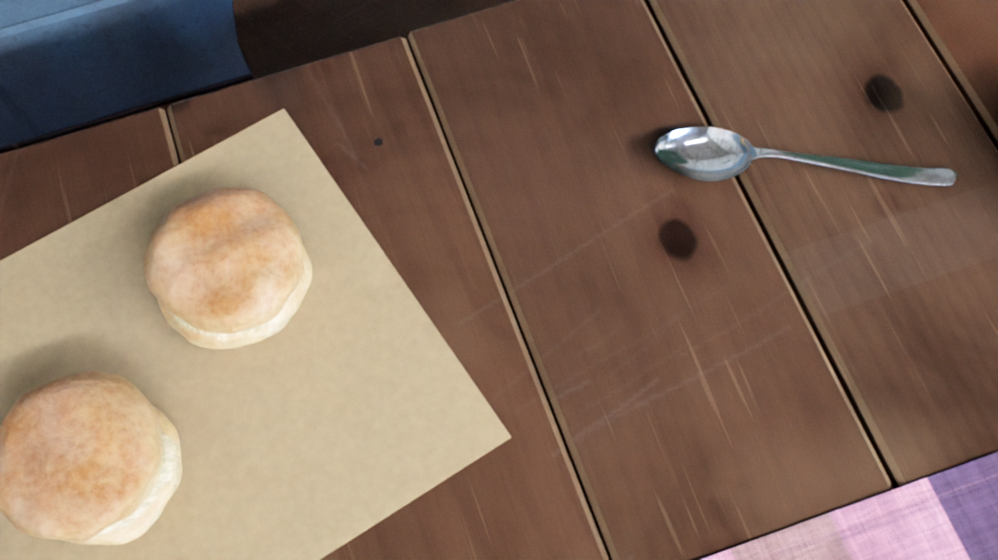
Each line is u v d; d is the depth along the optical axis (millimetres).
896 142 539
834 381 490
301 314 509
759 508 467
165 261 472
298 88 563
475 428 484
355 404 491
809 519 465
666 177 535
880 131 542
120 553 466
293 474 478
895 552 456
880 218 522
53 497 432
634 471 476
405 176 540
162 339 506
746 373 493
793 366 493
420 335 503
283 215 485
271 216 483
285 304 494
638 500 470
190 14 1349
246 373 498
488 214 530
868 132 542
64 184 544
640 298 509
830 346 498
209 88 1479
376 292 513
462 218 529
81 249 527
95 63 1367
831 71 558
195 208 481
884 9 573
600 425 485
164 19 1342
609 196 532
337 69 568
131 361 502
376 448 482
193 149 550
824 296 507
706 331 501
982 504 464
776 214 525
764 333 500
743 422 483
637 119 550
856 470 473
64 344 507
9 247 531
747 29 570
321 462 480
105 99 1429
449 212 531
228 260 470
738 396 488
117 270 522
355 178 540
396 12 957
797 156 523
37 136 1453
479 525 468
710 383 491
